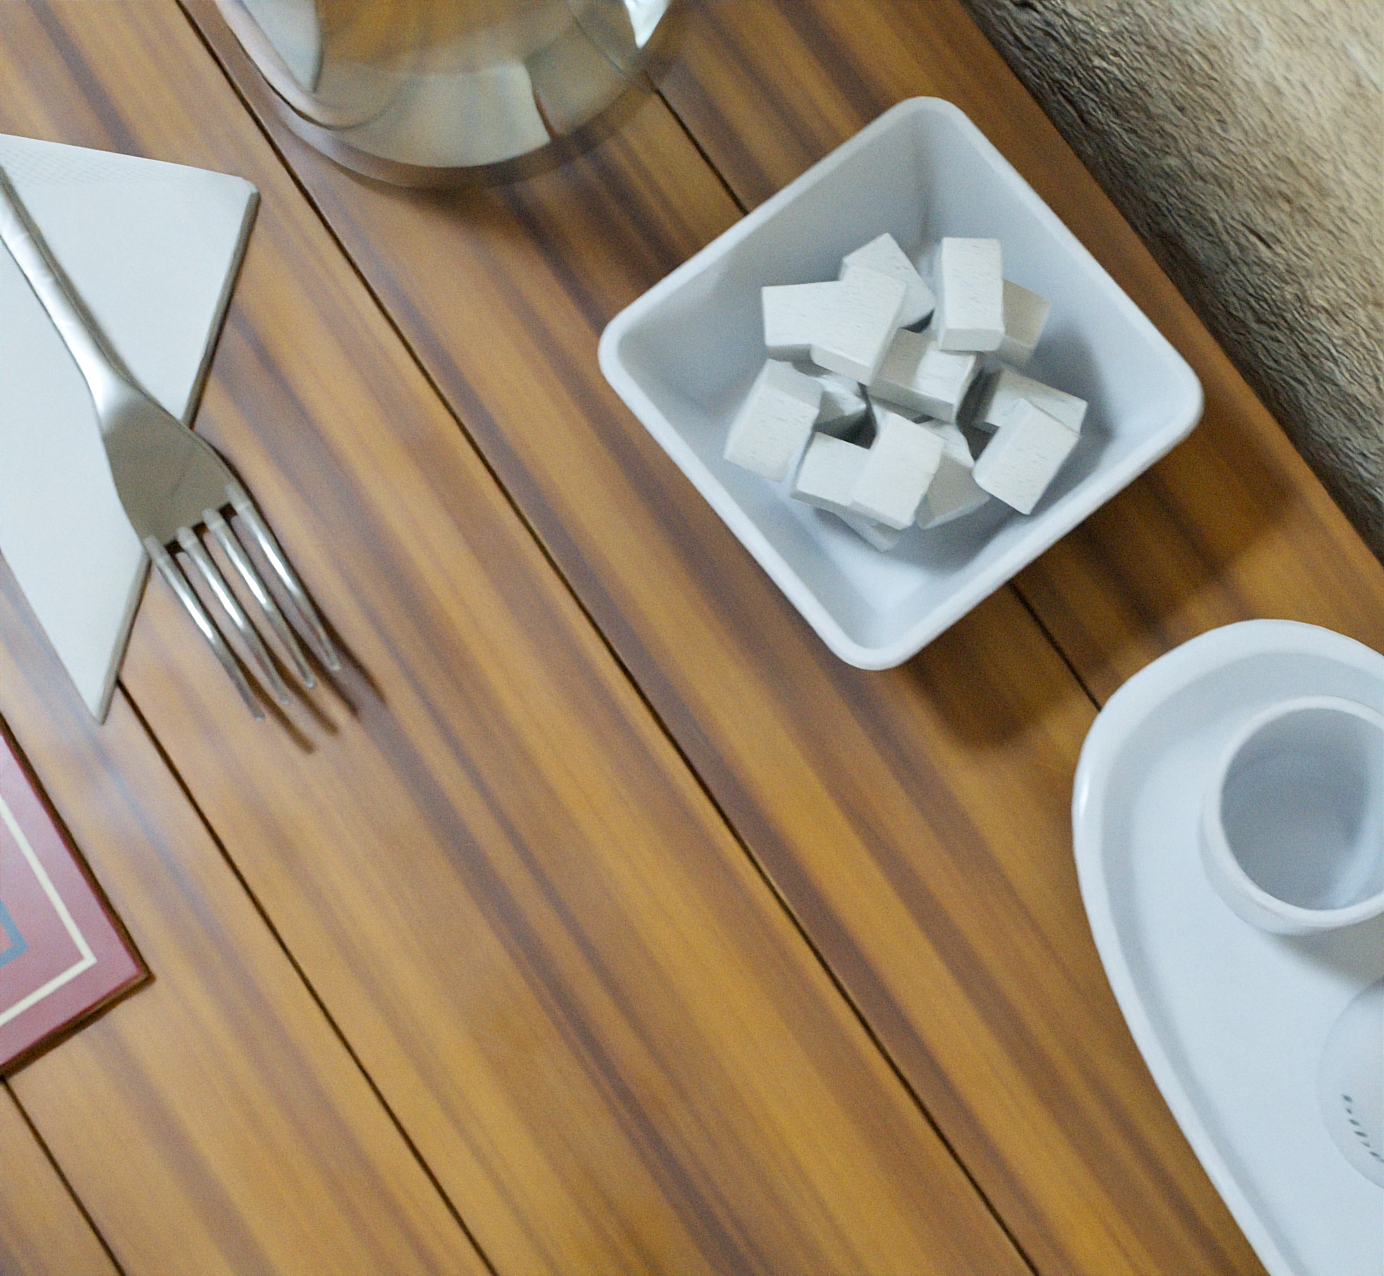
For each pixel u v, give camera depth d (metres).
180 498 0.518
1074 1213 0.502
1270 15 0.458
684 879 0.511
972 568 0.493
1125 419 0.509
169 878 0.511
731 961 0.509
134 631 0.519
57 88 0.538
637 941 0.509
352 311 0.529
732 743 0.516
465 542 0.522
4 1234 0.500
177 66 0.538
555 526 0.522
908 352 0.486
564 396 0.527
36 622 0.519
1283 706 0.461
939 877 0.512
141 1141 0.503
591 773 0.515
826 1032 0.507
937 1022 0.507
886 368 0.485
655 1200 0.502
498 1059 0.506
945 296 0.475
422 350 0.528
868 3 0.540
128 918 0.510
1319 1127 0.499
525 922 0.510
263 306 0.530
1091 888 0.495
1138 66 0.537
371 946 0.509
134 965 0.504
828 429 0.502
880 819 0.513
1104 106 0.573
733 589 0.520
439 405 0.526
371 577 0.521
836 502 0.491
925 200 0.518
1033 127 0.536
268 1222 0.501
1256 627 0.503
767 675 0.518
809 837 0.513
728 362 0.517
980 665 0.518
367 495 0.523
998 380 0.495
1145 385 0.499
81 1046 0.506
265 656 0.512
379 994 0.508
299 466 0.524
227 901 0.510
